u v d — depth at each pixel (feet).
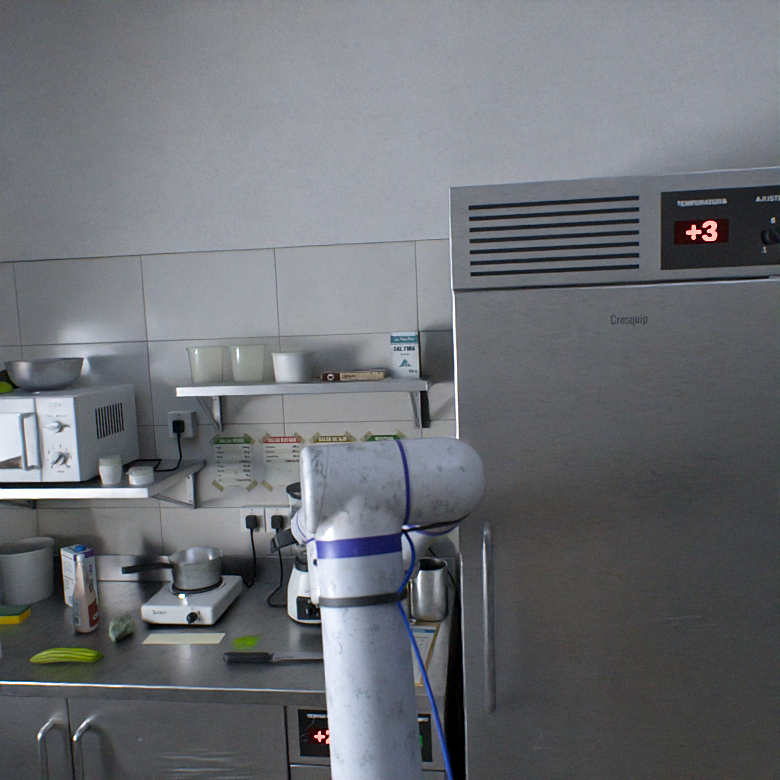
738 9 6.412
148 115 7.222
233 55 7.043
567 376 4.585
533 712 4.869
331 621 3.251
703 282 4.418
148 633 6.444
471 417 4.696
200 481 7.633
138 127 7.250
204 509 7.663
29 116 7.387
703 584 4.622
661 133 6.611
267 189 7.149
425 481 3.353
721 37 6.455
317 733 5.438
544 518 4.709
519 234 4.541
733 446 4.500
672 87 6.555
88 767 5.719
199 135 7.177
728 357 4.444
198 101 7.140
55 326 7.648
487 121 6.800
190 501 7.586
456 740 7.091
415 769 3.177
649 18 6.515
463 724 7.530
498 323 4.605
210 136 7.164
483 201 4.547
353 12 6.848
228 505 7.622
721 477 4.531
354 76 6.914
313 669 5.658
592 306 4.516
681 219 4.398
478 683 4.897
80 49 7.237
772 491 4.500
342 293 7.203
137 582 7.745
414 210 6.983
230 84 7.079
